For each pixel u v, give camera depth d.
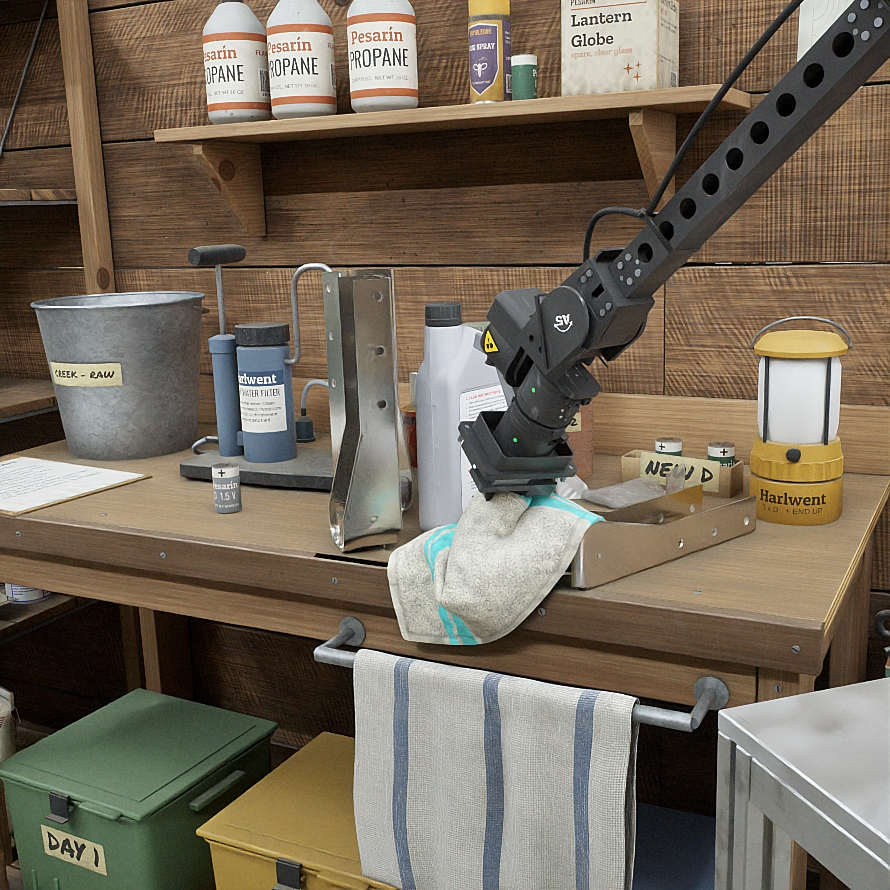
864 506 1.311
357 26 1.525
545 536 1.037
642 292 0.902
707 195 0.820
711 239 1.514
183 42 1.849
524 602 1.053
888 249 1.413
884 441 1.440
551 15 1.551
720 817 0.814
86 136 1.937
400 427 1.351
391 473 1.183
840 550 1.153
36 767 1.660
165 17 1.855
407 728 1.111
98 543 1.335
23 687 2.392
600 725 1.008
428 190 1.695
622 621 1.032
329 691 1.996
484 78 1.496
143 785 1.597
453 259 1.700
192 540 1.266
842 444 1.465
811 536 1.203
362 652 1.127
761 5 1.421
